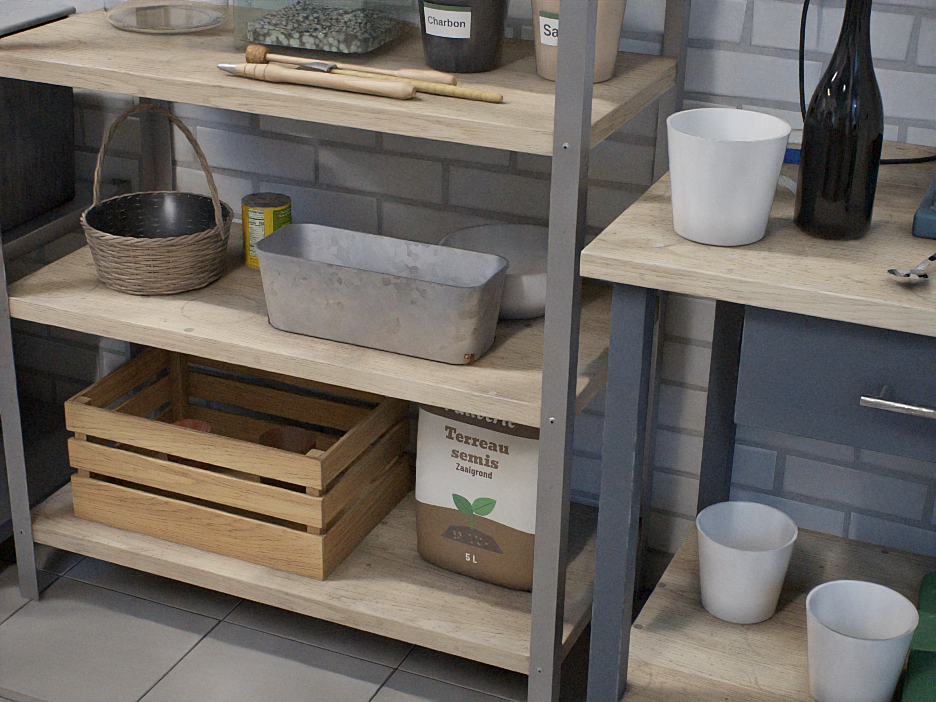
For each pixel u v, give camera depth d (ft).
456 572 7.684
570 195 6.154
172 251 7.466
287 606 7.557
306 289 7.055
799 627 6.992
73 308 7.426
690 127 5.868
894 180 6.486
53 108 8.201
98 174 7.770
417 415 8.631
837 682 6.341
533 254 7.825
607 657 6.371
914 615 6.362
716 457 7.701
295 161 8.328
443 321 6.834
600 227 7.773
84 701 7.459
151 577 8.461
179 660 7.786
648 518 8.221
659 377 7.889
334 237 7.377
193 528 7.819
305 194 8.382
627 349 5.820
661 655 6.772
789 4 7.003
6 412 7.807
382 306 6.928
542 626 6.979
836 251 5.693
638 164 7.571
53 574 8.466
